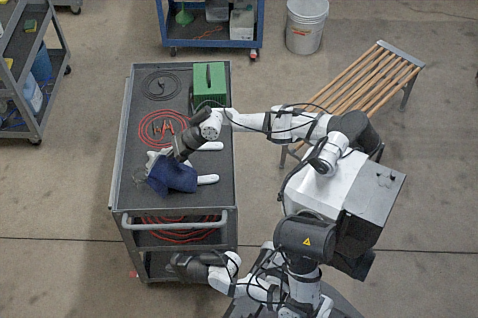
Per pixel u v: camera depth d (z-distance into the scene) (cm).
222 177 204.6
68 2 390.1
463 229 282.3
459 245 276.3
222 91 217.2
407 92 323.3
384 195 134.2
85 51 378.7
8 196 300.5
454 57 368.3
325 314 219.9
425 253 273.7
